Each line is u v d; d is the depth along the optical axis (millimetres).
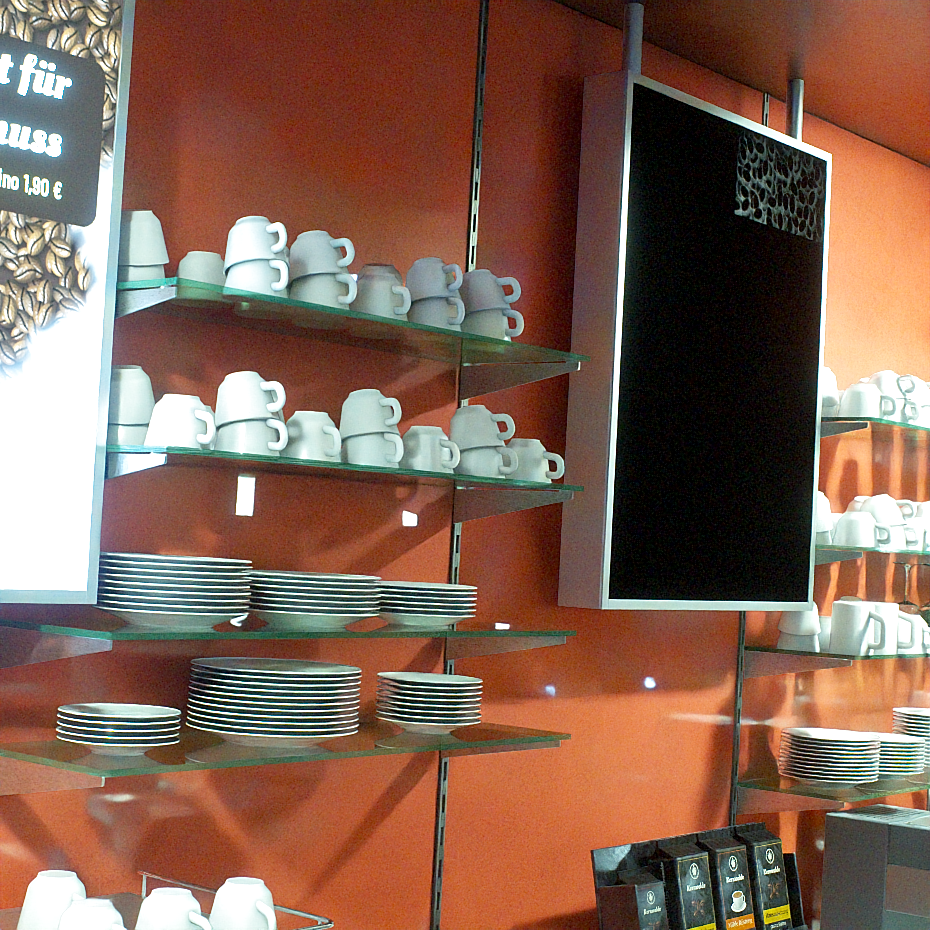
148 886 2269
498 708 2807
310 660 2488
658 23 2989
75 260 2001
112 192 2036
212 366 2341
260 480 2410
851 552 3254
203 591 2060
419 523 2658
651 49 3106
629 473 2834
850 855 3435
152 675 2271
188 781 2319
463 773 2744
